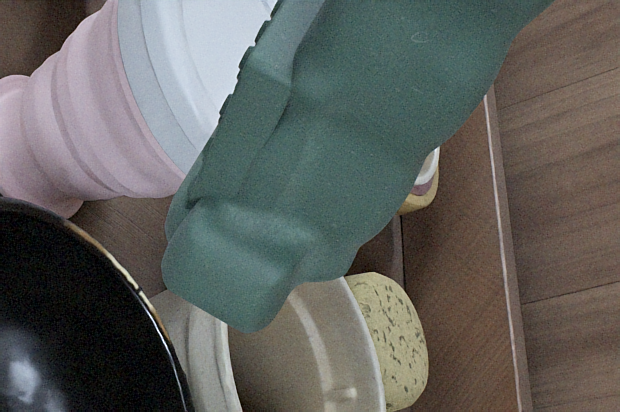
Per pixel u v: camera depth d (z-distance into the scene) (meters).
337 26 0.099
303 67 0.105
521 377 0.538
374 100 0.103
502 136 0.651
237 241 0.124
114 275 0.289
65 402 0.314
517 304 0.567
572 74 0.639
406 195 0.115
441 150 0.640
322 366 0.373
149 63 0.311
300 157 0.114
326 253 0.126
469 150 0.626
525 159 0.631
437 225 0.614
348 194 0.115
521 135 0.642
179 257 0.127
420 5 0.093
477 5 0.090
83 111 0.337
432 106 0.100
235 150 0.118
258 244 0.124
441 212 0.617
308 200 0.119
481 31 0.092
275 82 0.107
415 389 0.501
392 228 0.623
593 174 0.596
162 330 0.292
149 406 0.298
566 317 0.564
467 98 0.098
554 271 0.582
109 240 0.415
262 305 0.126
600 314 0.552
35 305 0.309
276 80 0.106
